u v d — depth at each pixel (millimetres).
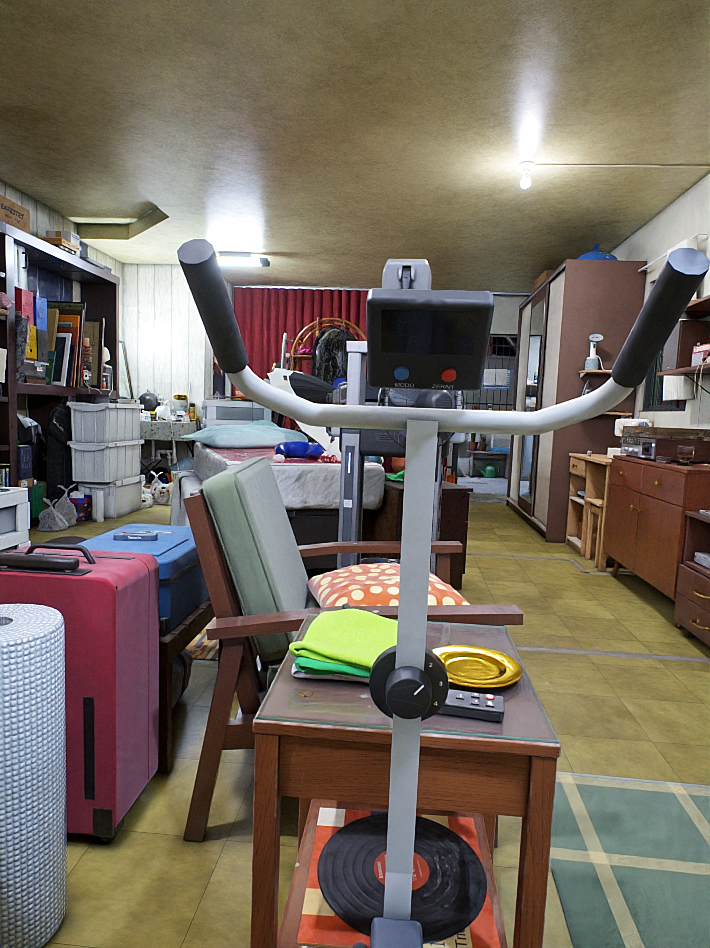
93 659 1294
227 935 1134
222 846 1363
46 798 1072
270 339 7722
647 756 1803
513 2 2267
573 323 4733
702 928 1188
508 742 794
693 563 2803
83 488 5180
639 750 1835
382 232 5202
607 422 4789
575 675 2359
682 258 469
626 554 3540
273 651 1404
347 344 2514
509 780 811
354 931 934
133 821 1433
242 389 636
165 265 6695
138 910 1182
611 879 1307
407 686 639
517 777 809
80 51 2696
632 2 2241
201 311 541
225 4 2343
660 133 3238
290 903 988
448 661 1013
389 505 3397
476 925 954
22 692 1016
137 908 1186
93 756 1316
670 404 4267
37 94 3090
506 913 1210
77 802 1332
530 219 4711
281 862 1322
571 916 1205
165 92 3020
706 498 2849
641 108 2990
